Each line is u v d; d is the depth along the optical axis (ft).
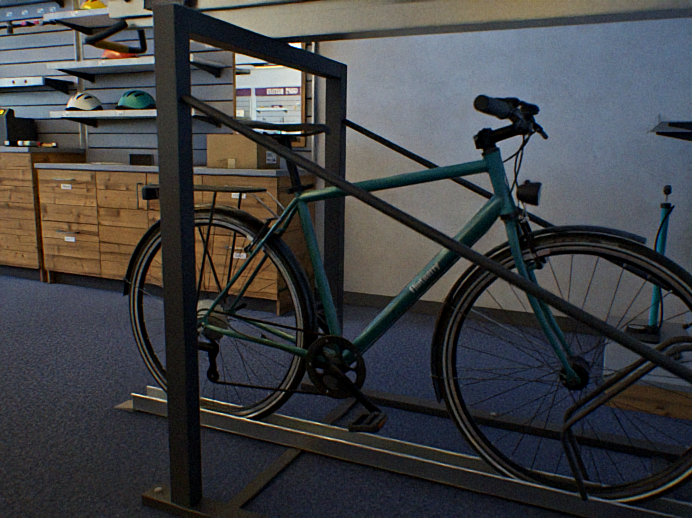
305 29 5.128
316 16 5.069
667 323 9.281
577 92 9.545
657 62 9.034
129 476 5.378
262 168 10.800
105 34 5.842
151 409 6.588
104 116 12.122
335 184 3.853
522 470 5.069
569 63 9.527
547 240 4.667
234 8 5.500
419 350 9.044
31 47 14.063
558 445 6.113
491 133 4.730
